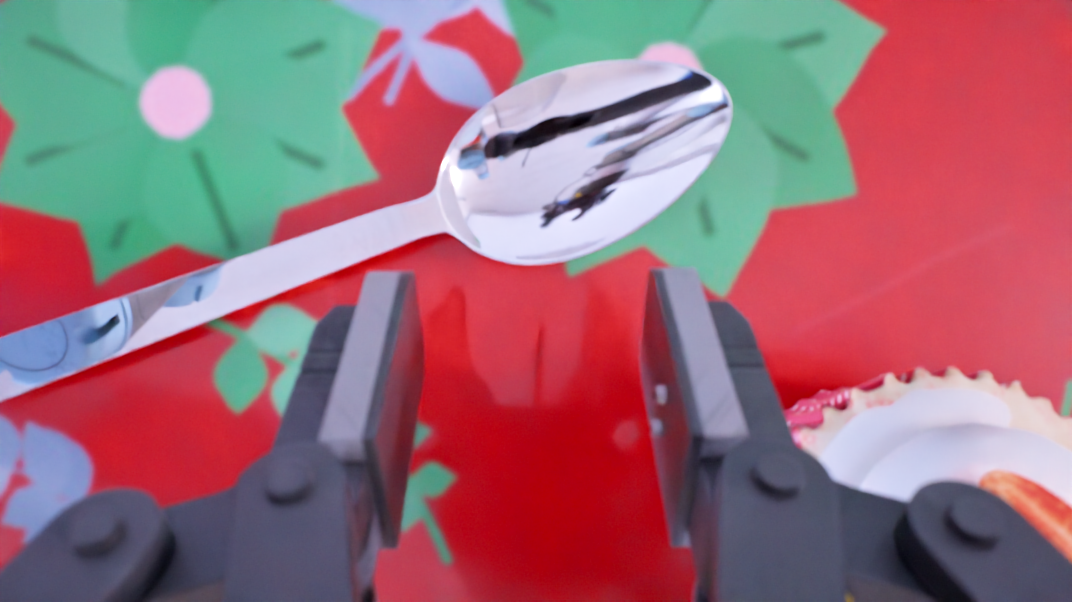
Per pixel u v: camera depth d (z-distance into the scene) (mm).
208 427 171
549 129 167
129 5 170
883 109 173
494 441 172
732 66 172
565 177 169
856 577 77
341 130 171
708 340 100
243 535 76
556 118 166
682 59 172
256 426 171
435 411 172
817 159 172
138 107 171
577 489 172
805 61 172
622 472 172
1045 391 173
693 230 172
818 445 133
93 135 170
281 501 79
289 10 171
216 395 171
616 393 172
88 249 171
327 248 159
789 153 172
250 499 79
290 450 85
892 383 135
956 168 173
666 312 105
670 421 100
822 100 172
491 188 170
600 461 172
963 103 173
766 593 70
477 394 172
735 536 75
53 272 170
